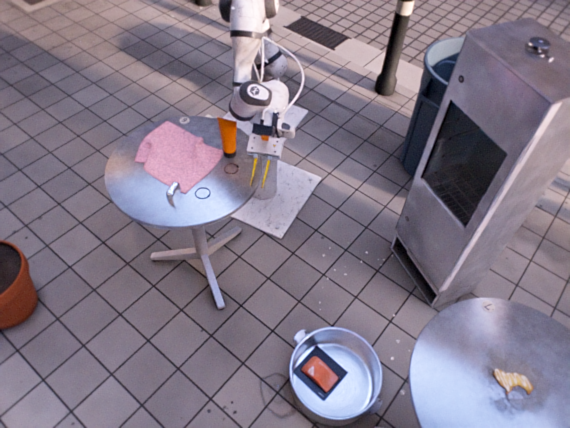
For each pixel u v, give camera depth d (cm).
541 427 120.3
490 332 136.9
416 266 234.9
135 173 171.2
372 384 196.2
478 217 167.1
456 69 155.0
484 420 120.8
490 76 142.1
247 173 173.9
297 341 192.7
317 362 197.9
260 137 150.6
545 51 139.7
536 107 129.8
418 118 252.1
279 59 189.0
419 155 262.9
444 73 264.1
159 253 228.2
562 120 133.8
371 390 194.7
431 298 223.4
